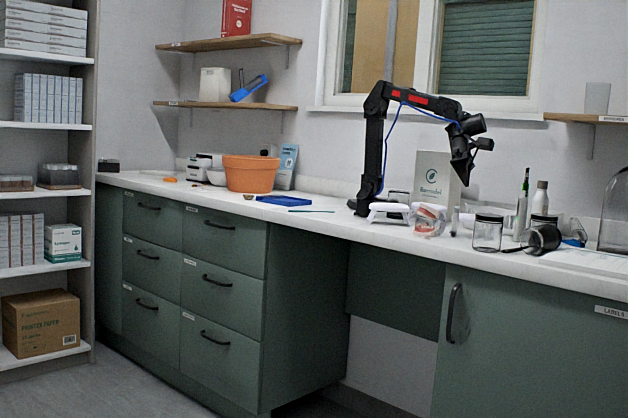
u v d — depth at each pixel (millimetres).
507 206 1876
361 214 1891
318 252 2193
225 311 2150
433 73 2177
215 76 2738
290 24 2572
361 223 1767
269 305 2032
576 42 1738
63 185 2518
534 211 1698
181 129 3194
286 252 2059
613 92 1674
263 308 2014
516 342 1377
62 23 2395
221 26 2636
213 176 2505
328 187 2453
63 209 2754
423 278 2105
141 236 2534
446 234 1668
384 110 1867
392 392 2303
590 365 1258
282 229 2027
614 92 1672
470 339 1462
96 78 2510
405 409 2263
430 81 2180
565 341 1295
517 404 1382
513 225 1700
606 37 1676
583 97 1736
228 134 2913
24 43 2293
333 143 2440
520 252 1465
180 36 3135
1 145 2486
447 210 1895
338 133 2418
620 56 1653
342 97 2462
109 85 2864
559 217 1720
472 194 2016
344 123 2393
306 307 2187
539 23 1866
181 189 2331
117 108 2917
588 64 1718
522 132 1878
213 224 2107
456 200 1924
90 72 2524
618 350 1215
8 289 2598
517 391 1381
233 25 2641
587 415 1266
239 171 2316
